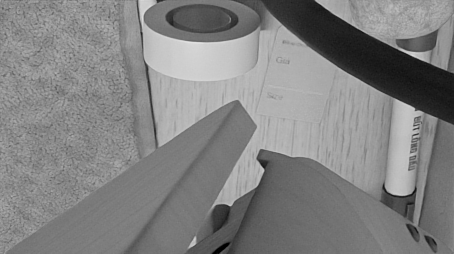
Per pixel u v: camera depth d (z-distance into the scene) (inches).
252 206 2.37
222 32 15.01
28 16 16.16
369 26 15.38
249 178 18.68
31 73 16.75
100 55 16.70
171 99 17.54
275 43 17.09
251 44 15.16
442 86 4.09
